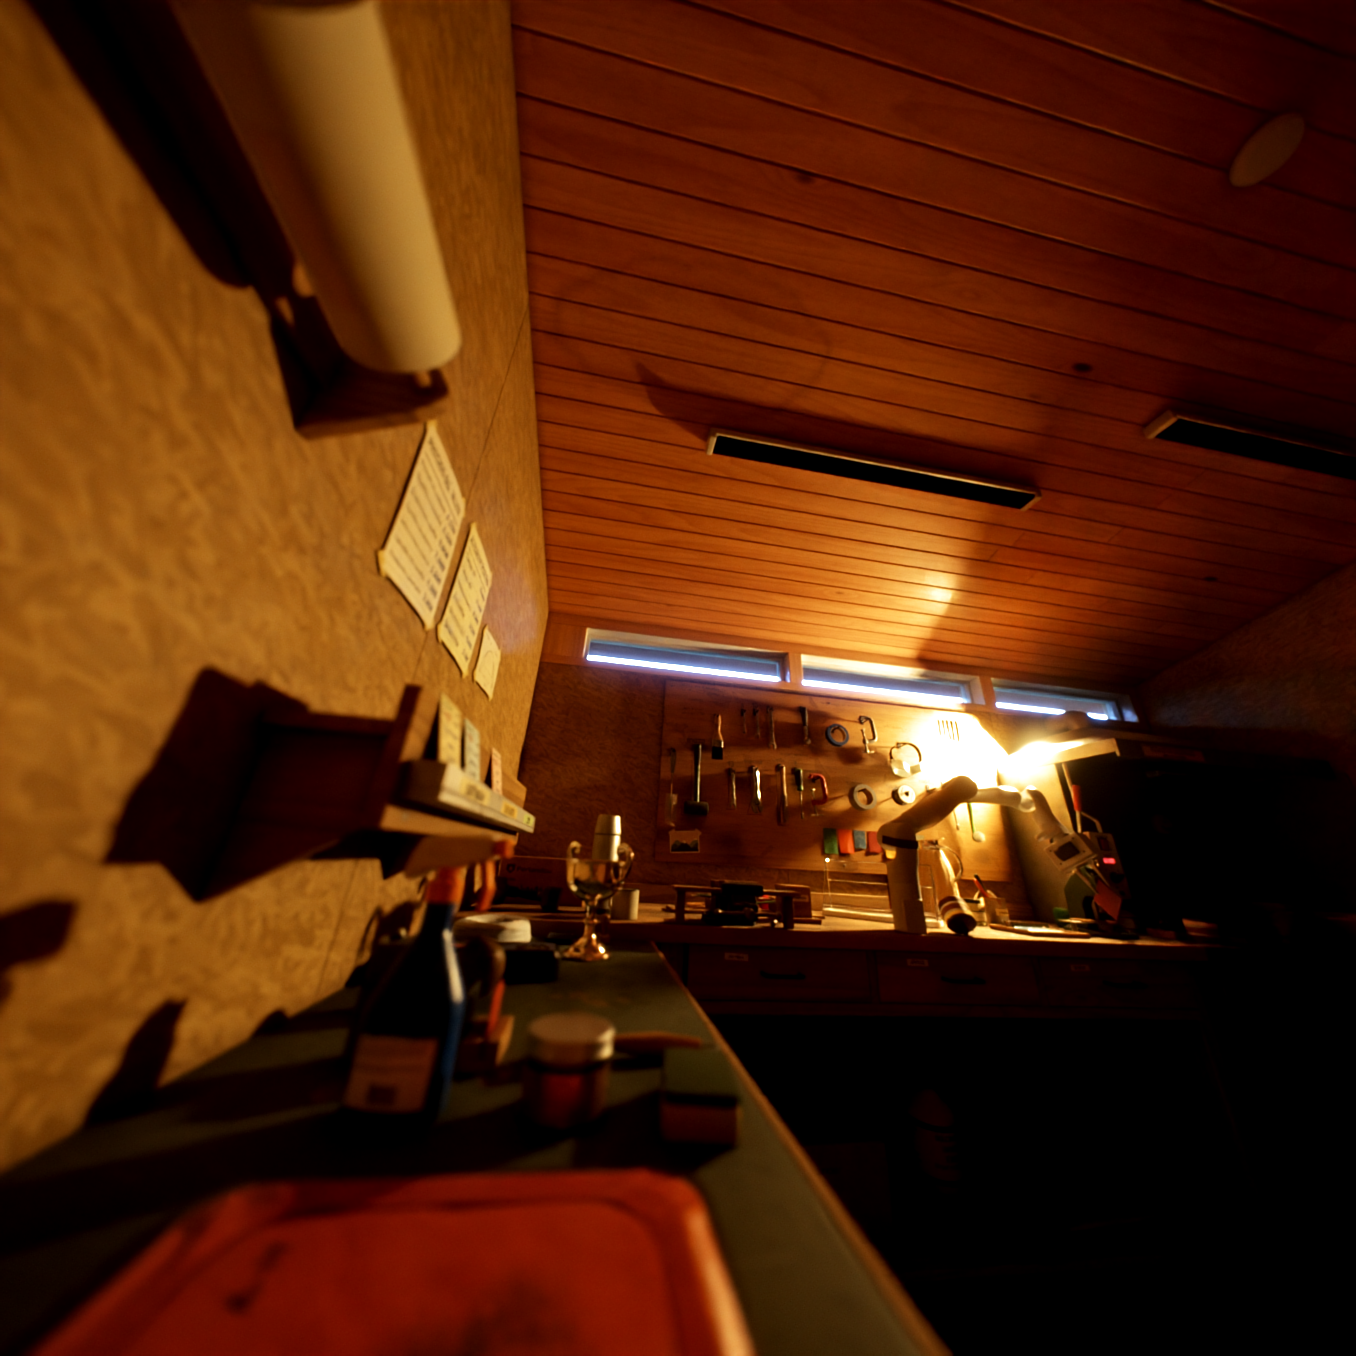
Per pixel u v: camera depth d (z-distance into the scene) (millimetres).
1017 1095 1745
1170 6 868
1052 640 2340
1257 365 1344
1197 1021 1388
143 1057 370
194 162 319
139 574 325
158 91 290
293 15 247
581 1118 357
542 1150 332
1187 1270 1312
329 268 348
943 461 1589
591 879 970
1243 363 1340
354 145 295
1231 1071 1345
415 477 706
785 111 976
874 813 2071
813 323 1275
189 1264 220
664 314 1263
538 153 1028
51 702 282
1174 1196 1371
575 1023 416
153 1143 315
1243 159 1005
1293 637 2056
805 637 2345
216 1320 197
